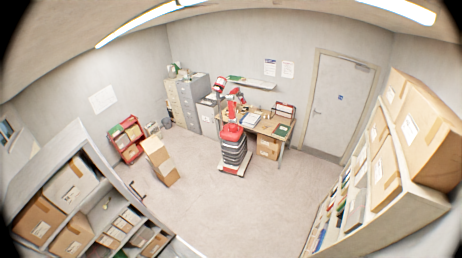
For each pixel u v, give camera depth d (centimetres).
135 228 137.5
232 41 265.9
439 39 35.3
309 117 281.0
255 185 279.7
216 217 237.3
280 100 291.5
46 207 51.4
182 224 227.3
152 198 262.9
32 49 24.9
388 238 55.8
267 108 319.0
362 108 205.9
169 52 360.3
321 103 247.7
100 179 98.1
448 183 26.6
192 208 250.0
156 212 241.6
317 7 121.2
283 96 282.9
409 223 42.2
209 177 298.3
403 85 59.5
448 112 29.5
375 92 178.0
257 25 223.0
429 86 55.8
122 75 276.7
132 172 310.0
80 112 215.5
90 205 110.7
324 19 162.8
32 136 124.9
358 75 182.4
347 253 89.9
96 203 117.5
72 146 73.0
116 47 236.7
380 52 141.0
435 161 29.6
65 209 66.6
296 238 199.4
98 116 256.0
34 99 119.2
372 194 74.7
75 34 50.9
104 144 285.2
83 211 102.8
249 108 327.2
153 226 175.6
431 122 32.5
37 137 137.5
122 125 300.8
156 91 374.3
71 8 21.1
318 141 294.6
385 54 137.4
